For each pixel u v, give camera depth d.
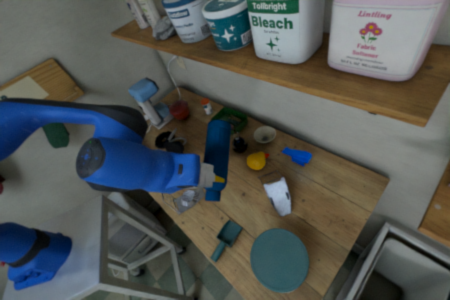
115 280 0.809
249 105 1.074
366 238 1.192
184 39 0.741
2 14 0.880
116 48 1.218
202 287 1.479
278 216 0.754
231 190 0.867
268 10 0.450
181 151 1.005
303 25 0.440
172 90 1.584
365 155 0.772
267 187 0.745
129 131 0.445
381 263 1.126
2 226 0.685
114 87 1.295
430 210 0.461
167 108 1.281
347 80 0.430
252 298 0.625
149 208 1.882
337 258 0.634
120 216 1.085
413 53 0.348
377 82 0.406
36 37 0.975
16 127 0.390
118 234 1.405
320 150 0.880
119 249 1.468
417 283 1.008
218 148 0.578
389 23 0.338
